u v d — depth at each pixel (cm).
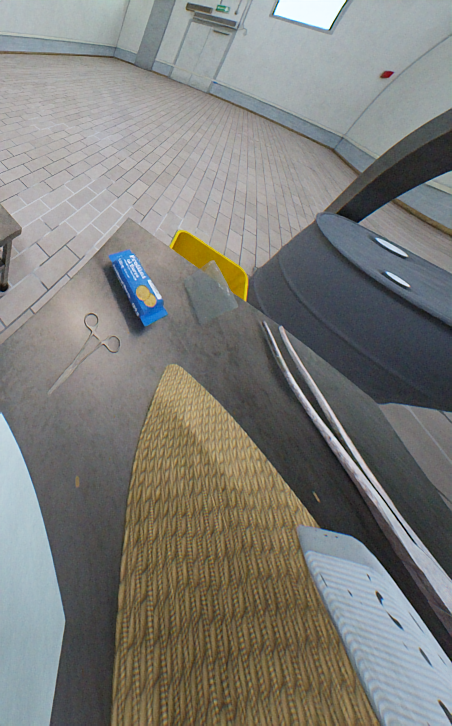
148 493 19.0
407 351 52.3
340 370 61.7
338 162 411.4
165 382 26.7
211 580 17.4
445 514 24.3
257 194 218.1
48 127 250.8
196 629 16.3
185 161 250.8
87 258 121.0
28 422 21.4
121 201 169.6
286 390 27.7
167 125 344.5
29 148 206.2
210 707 15.3
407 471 25.5
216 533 18.6
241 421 24.2
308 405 26.2
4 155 188.5
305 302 67.3
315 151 440.6
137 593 16.3
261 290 86.6
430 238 208.6
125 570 16.7
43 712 14.3
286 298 73.9
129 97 436.2
